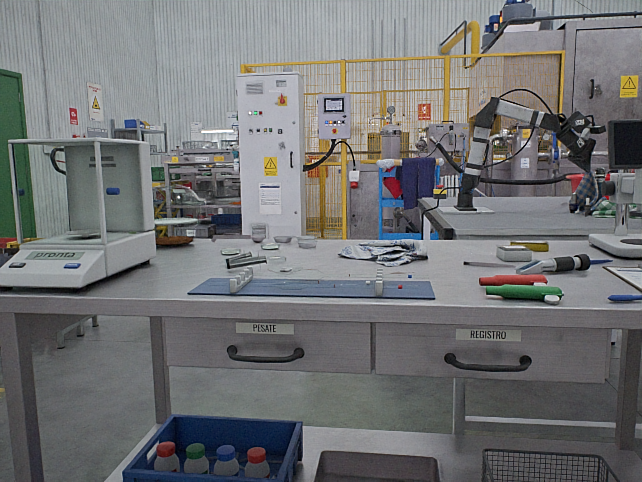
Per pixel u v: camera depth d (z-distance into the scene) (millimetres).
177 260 1341
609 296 891
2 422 2265
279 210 5015
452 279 1078
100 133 7253
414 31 8320
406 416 2261
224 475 1261
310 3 8482
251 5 8618
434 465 1411
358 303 909
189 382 2650
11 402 1072
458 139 4730
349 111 4961
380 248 1387
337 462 1454
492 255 1339
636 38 4676
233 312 943
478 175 2210
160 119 9104
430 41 8308
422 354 936
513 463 1374
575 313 859
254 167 4992
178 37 8858
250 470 1295
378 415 2274
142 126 7603
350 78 8562
